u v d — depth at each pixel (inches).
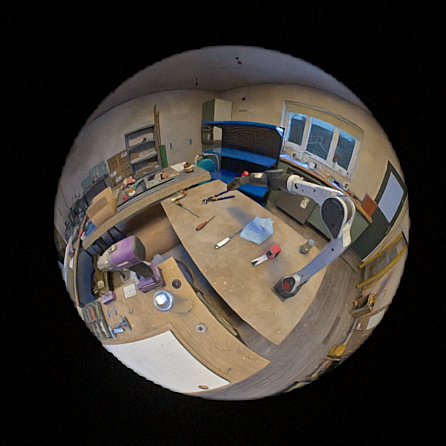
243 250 21.56
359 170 30.41
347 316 19.88
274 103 47.27
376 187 21.91
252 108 62.73
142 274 9.56
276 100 44.00
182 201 31.03
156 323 8.27
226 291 15.97
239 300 15.00
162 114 54.88
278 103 45.23
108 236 47.45
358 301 20.52
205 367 4.35
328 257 7.12
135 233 37.19
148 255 41.20
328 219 6.44
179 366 3.49
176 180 34.42
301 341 20.47
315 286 15.81
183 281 13.65
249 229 25.04
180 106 59.09
